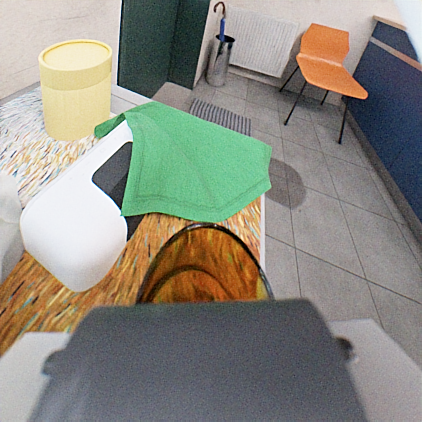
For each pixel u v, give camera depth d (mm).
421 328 612
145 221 171
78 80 206
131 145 179
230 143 272
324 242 803
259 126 1408
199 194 187
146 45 1169
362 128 1421
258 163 249
